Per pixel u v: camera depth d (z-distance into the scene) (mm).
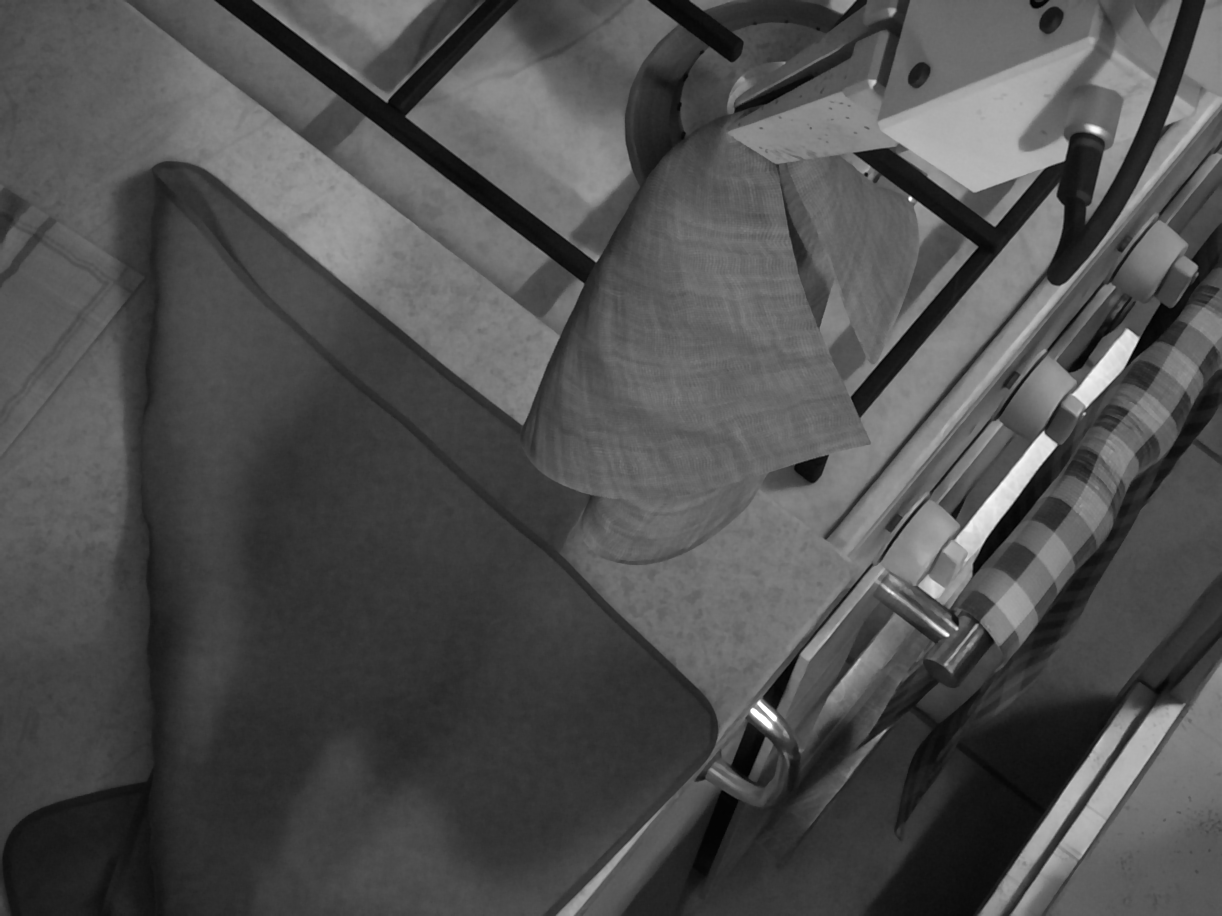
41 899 980
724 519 881
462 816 1005
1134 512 1370
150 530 1022
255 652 1017
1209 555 2056
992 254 1128
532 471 1055
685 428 786
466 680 1017
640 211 733
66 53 1099
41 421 1043
